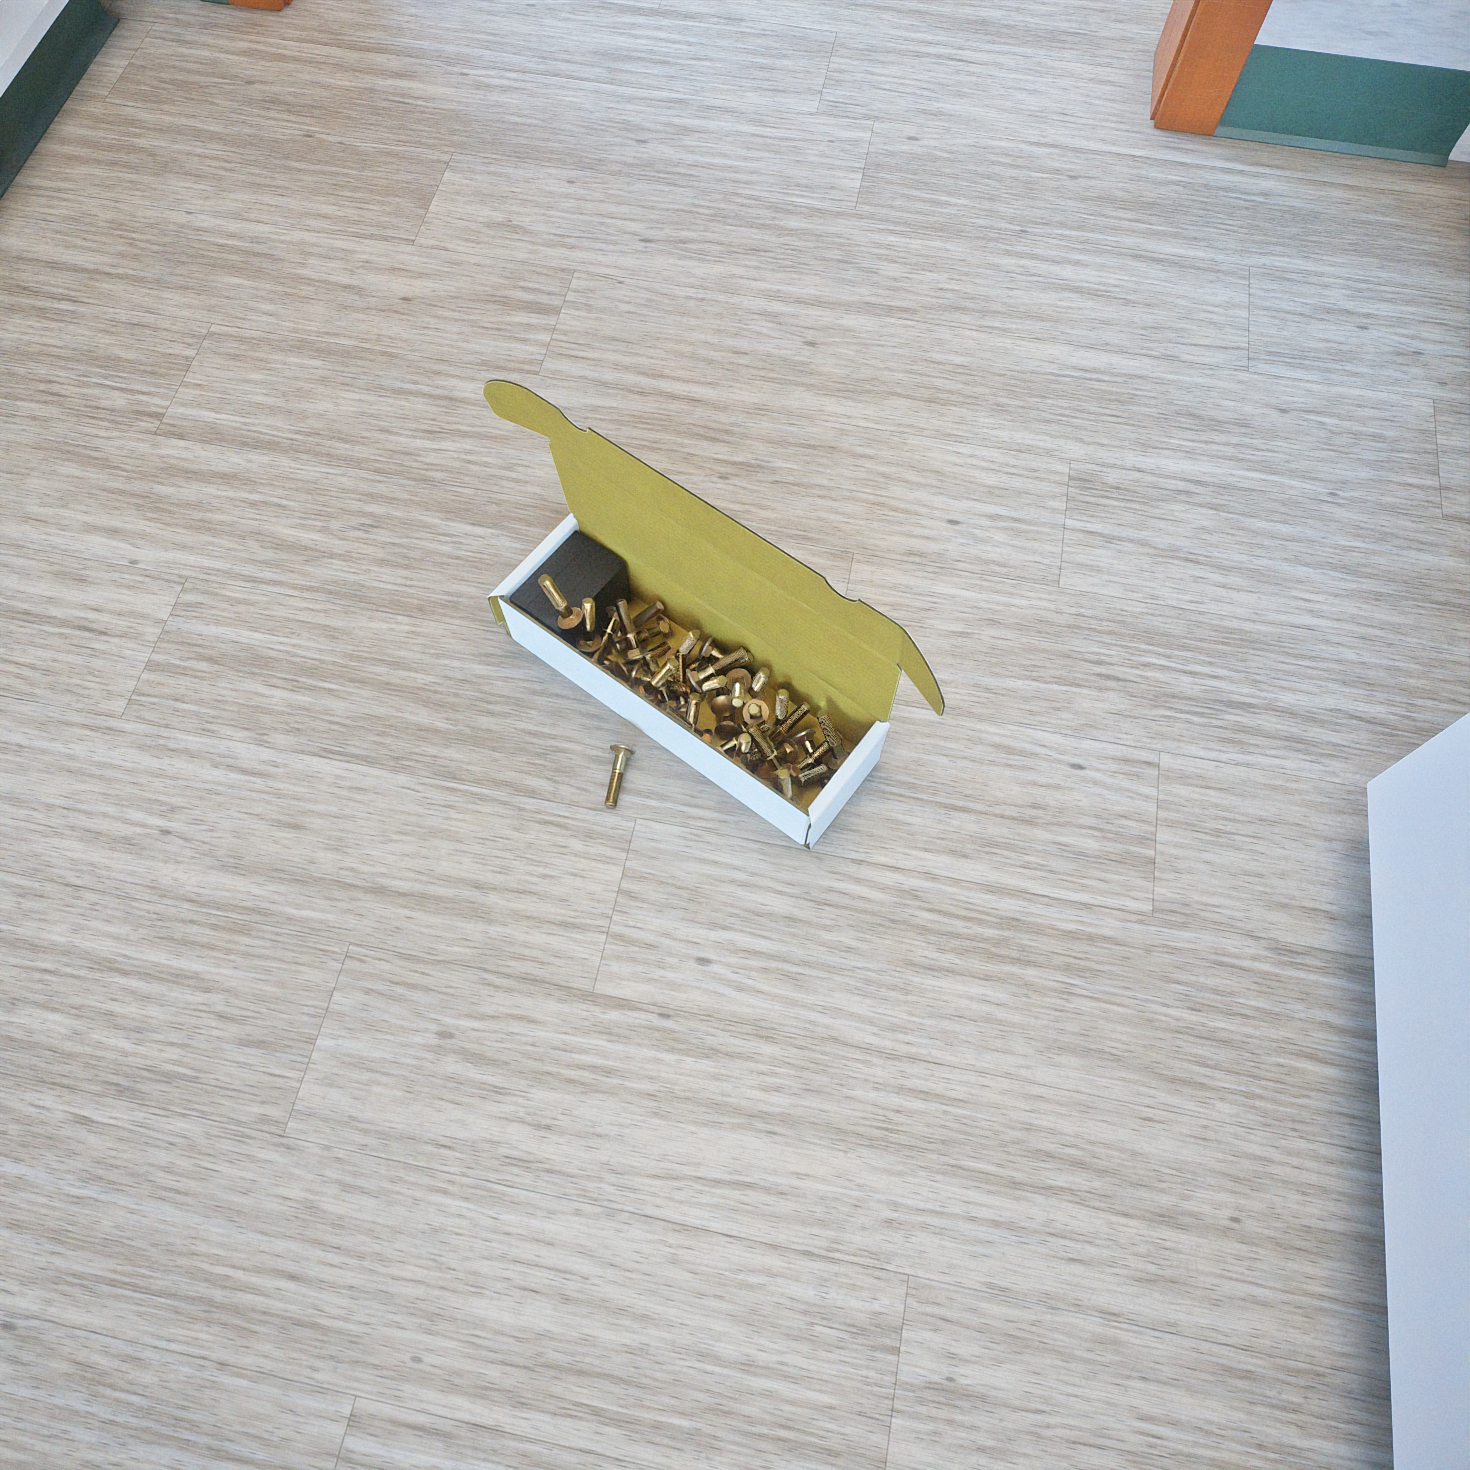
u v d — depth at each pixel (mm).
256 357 1152
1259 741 970
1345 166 1269
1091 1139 834
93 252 1214
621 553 972
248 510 1072
